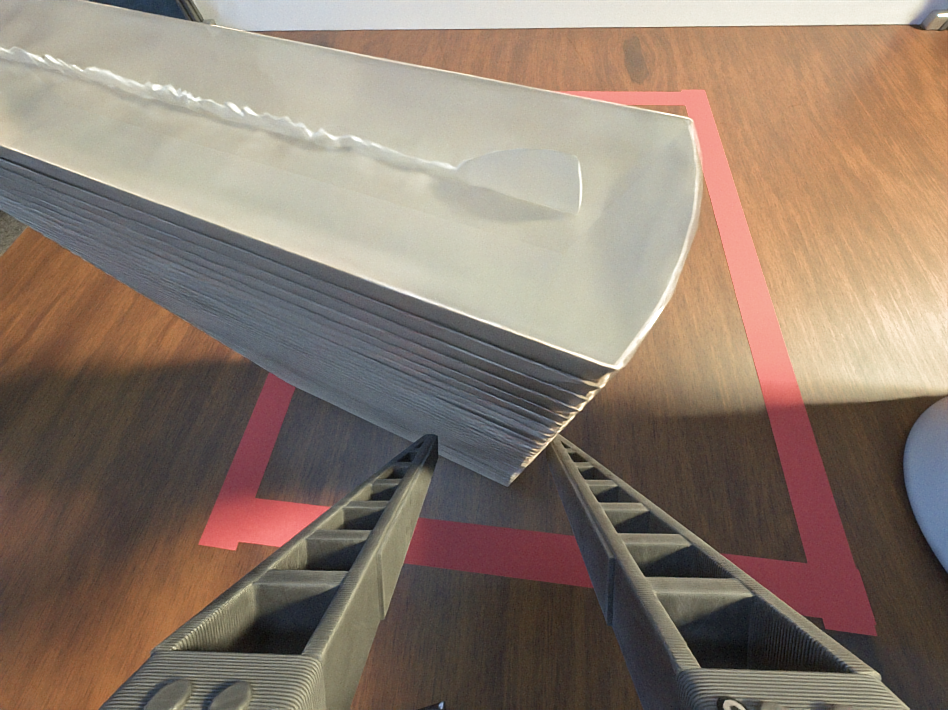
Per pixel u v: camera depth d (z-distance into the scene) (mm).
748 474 256
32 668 226
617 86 481
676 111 450
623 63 505
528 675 212
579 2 529
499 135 50
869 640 212
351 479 268
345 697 51
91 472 280
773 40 513
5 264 388
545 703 206
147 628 232
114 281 369
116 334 338
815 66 479
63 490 275
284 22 591
